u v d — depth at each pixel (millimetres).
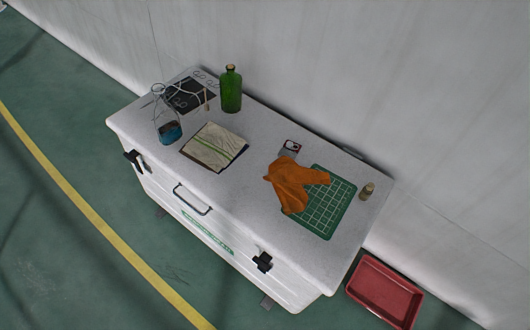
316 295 853
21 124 1763
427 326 1221
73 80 2077
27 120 1789
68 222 1386
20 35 2469
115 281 1239
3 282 1153
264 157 991
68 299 1162
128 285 1235
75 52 2311
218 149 974
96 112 1883
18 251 1258
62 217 1399
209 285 1273
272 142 1038
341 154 1030
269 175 928
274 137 1054
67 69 2158
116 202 1485
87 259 1284
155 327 1141
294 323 1203
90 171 1589
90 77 2111
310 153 1021
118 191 1527
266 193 901
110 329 1113
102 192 1514
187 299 1227
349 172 982
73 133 1752
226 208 856
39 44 2372
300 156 1008
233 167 953
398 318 1237
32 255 1257
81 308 1148
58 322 1096
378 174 987
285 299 1073
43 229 1346
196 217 1098
